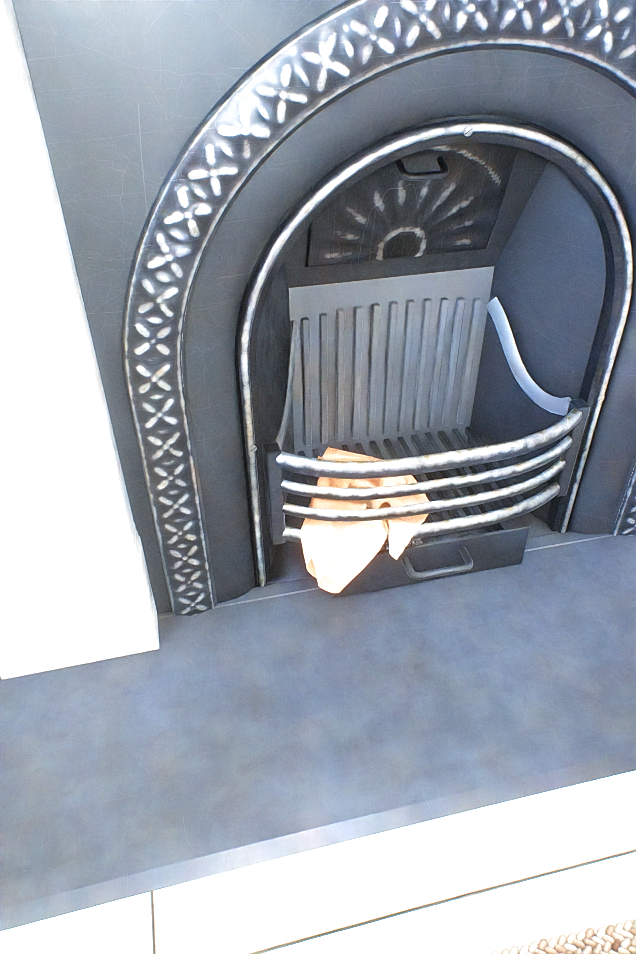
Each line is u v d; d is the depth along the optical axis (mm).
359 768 940
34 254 709
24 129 643
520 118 831
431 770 937
